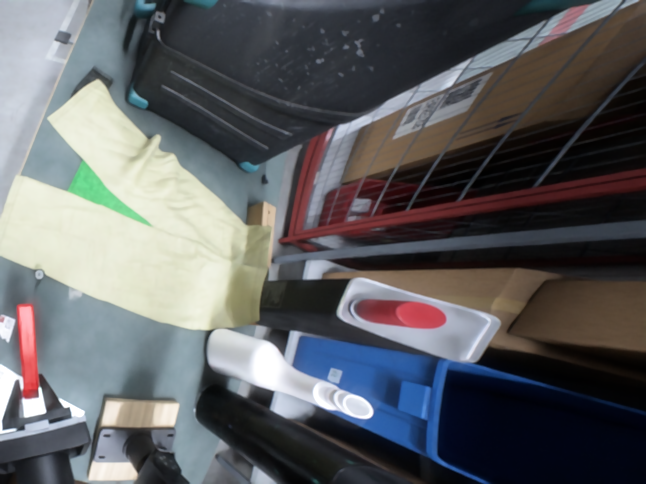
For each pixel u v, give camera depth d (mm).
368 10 227
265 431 256
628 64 919
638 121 926
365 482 238
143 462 322
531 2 230
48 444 173
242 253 421
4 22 1326
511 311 759
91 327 414
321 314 240
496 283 773
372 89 267
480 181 1123
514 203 786
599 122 923
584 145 981
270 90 281
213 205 430
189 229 412
